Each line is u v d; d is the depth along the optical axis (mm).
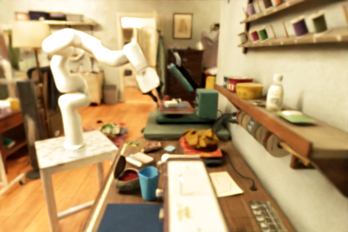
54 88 2715
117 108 4847
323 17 474
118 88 5323
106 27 4930
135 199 733
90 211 675
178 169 453
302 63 619
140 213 668
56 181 2101
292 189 663
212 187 406
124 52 1067
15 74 5154
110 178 852
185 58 4758
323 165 426
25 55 5043
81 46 1090
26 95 1969
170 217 326
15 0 4727
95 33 4957
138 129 3556
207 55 4973
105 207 692
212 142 972
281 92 597
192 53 4734
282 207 718
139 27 6908
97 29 4935
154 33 4172
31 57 5059
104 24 4911
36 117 2107
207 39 4891
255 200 736
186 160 509
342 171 431
